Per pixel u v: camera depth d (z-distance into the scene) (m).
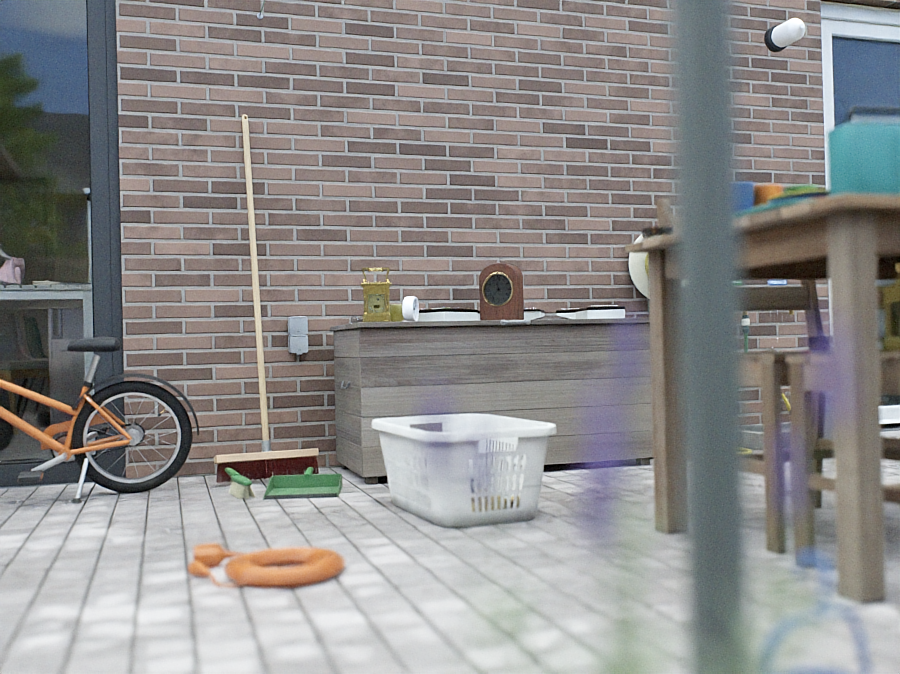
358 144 3.773
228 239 3.605
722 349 0.666
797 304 2.545
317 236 3.714
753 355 2.090
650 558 2.020
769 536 2.045
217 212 3.594
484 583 1.844
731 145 0.673
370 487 3.153
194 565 1.946
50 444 3.048
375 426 2.777
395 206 3.816
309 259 3.702
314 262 3.708
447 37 3.899
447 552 2.127
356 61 3.776
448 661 1.391
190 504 2.895
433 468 0.443
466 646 1.459
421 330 3.260
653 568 1.930
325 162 3.729
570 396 3.434
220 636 1.542
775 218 1.767
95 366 3.065
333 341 3.727
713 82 0.668
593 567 1.959
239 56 3.631
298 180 3.694
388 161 3.810
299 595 1.788
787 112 4.426
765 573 1.865
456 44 3.911
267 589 1.840
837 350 0.394
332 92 3.743
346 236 3.751
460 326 3.306
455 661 1.391
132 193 3.498
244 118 3.625
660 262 2.268
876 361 1.651
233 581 1.909
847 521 1.659
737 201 0.677
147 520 2.643
